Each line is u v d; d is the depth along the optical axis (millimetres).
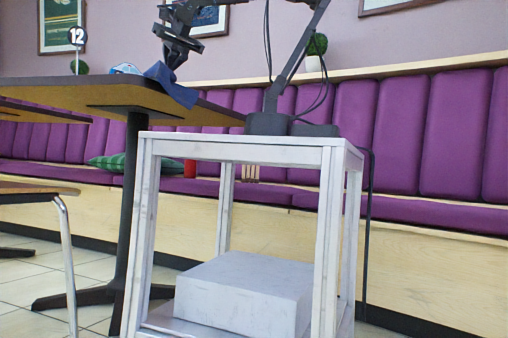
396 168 1594
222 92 2121
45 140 2851
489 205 1432
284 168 1861
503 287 1084
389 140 1626
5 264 1743
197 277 861
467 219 1096
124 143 2457
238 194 1479
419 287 1178
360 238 1265
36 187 823
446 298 1145
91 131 2620
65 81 965
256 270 955
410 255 1190
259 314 788
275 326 773
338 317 951
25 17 3247
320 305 664
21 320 1181
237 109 2038
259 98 1993
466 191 1469
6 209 2312
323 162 664
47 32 3091
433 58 1702
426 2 1706
